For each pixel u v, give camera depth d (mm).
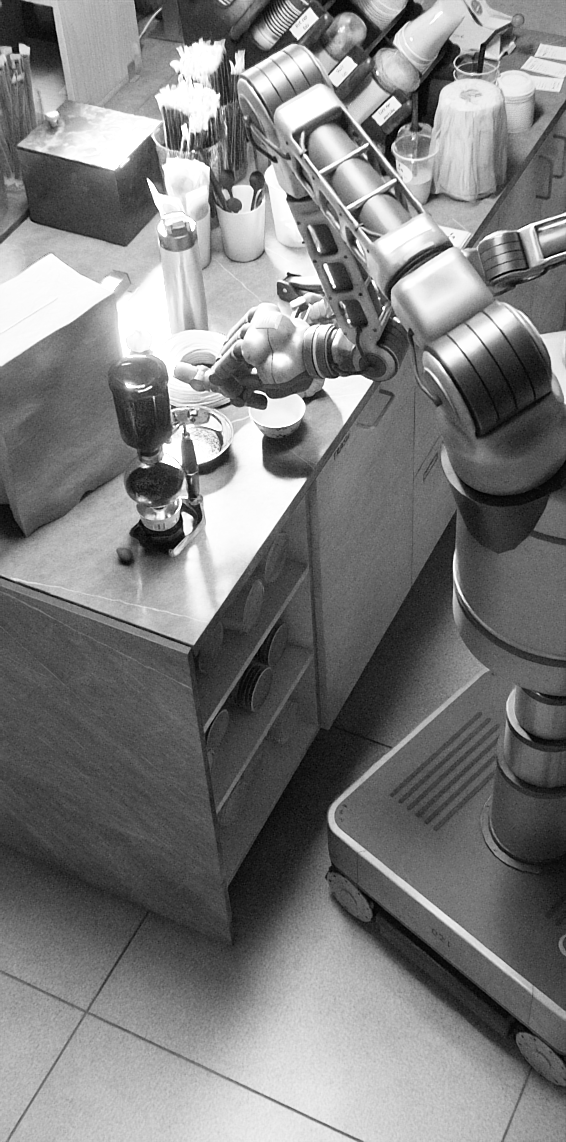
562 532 1946
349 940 2927
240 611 2601
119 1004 2860
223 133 3032
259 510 2463
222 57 3005
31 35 3614
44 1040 2818
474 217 3001
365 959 2898
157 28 3591
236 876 3038
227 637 2660
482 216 3002
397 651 3420
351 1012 2824
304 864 3049
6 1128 2706
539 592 2043
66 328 2259
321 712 3114
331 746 3247
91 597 2350
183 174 2830
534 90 3168
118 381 2176
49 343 2248
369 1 2995
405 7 3066
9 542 2442
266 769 3071
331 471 2670
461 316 1775
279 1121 2689
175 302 2705
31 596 2366
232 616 2693
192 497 2455
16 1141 2689
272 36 3027
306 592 2832
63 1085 2756
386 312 2228
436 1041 2777
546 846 2651
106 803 2751
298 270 2909
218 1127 2687
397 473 3044
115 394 2175
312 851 3069
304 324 2346
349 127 1932
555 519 1933
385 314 2225
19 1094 2748
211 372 2368
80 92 3268
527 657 2148
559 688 2177
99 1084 2753
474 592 2156
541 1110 2678
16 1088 2756
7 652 2528
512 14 4735
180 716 2408
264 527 2436
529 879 2679
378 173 1927
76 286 2317
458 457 1876
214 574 2370
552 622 2077
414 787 2824
